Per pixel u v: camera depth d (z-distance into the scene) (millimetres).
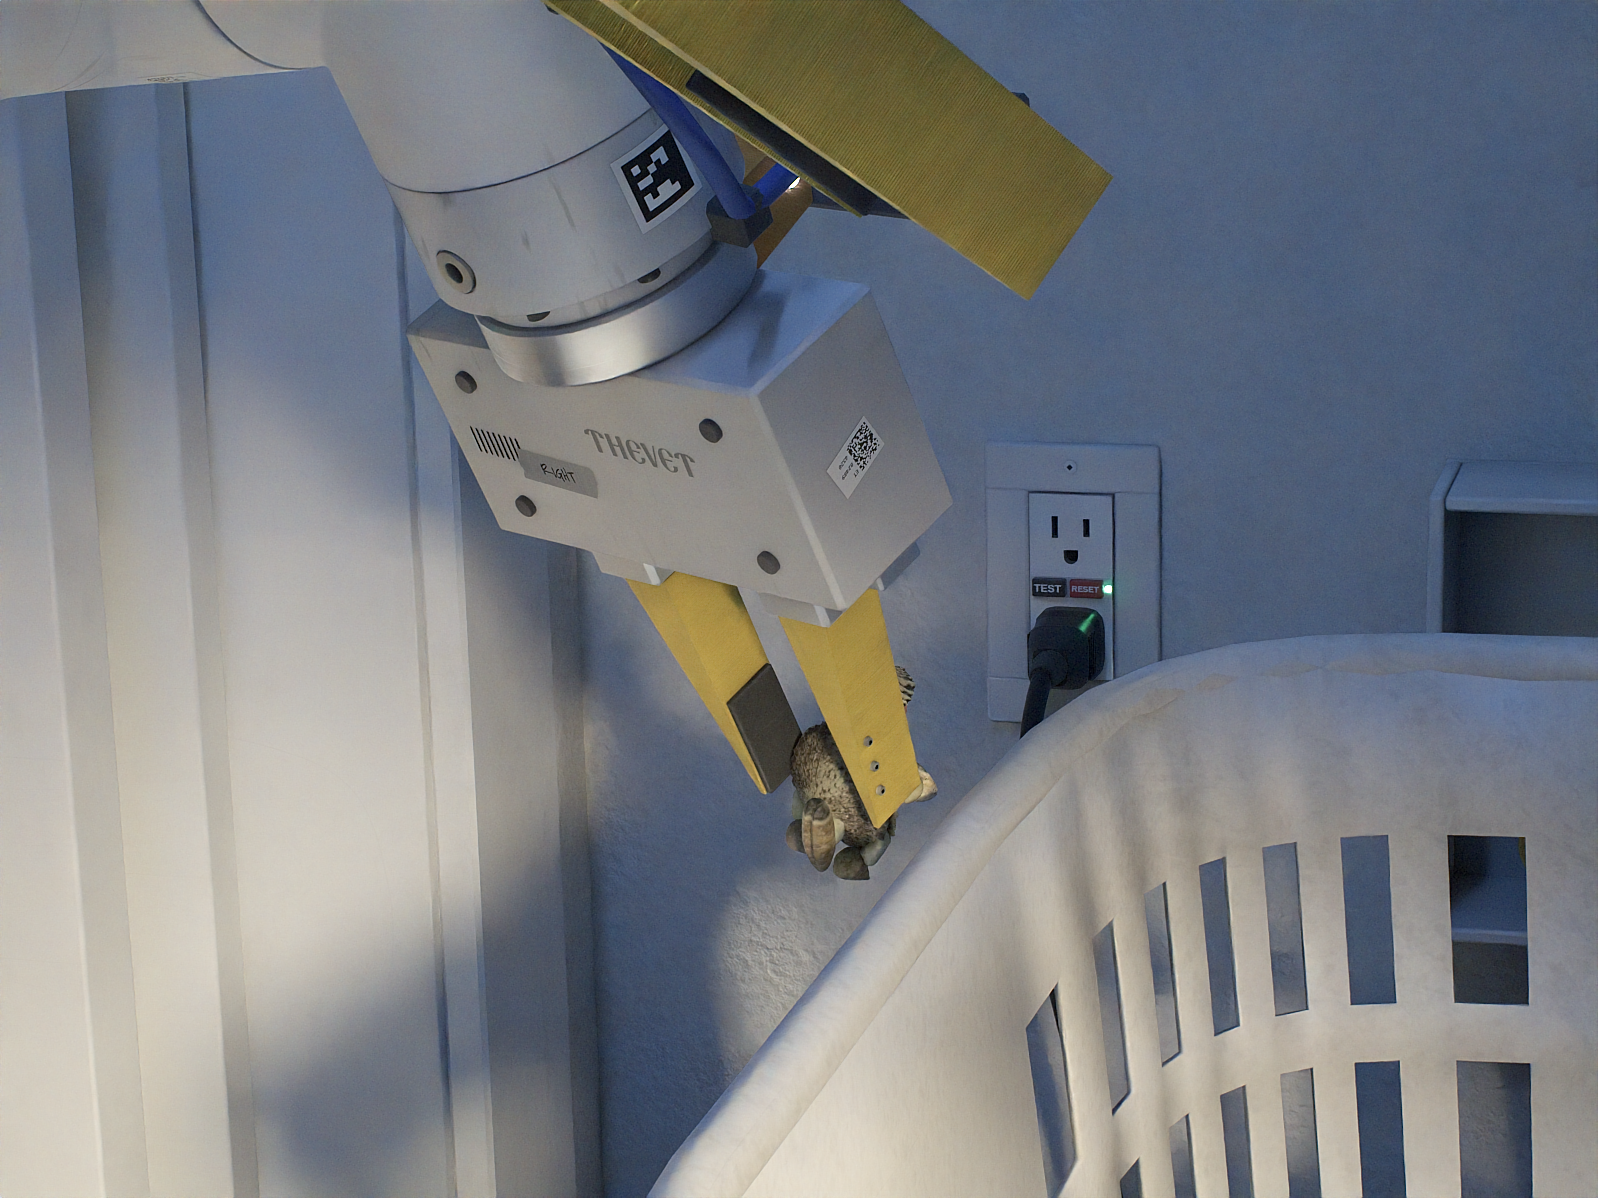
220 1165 1253
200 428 1208
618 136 739
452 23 716
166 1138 1254
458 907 1250
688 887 1404
